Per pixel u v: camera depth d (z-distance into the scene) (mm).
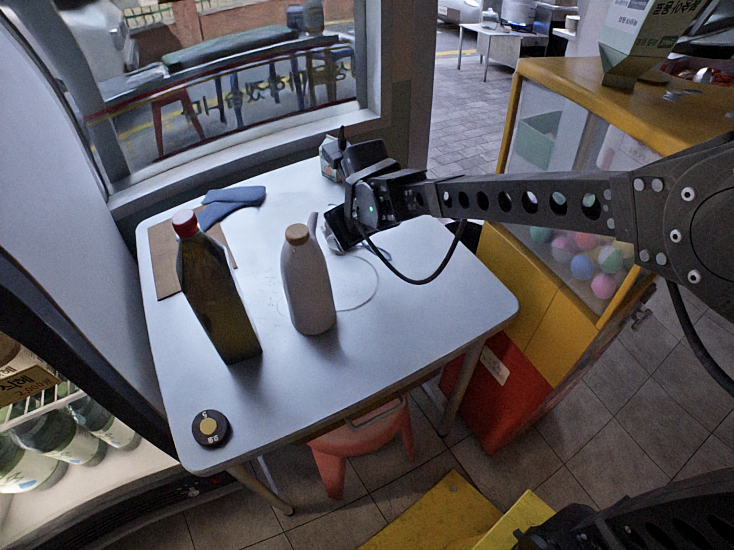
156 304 682
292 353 614
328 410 547
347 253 766
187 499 964
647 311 700
